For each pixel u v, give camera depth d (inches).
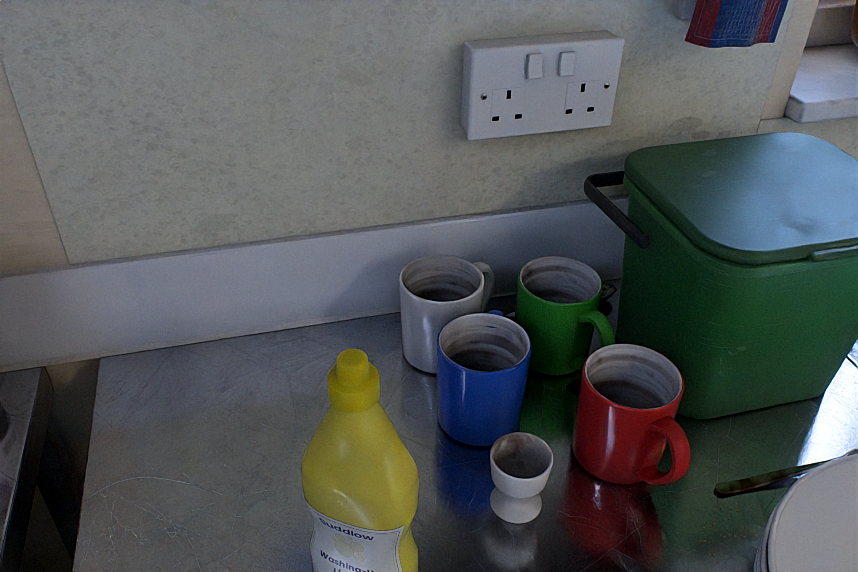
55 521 32.22
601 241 33.33
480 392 24.57
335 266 30.43
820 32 36.38
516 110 27.21
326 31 25.07
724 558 22.87
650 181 25.64
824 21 36.08
